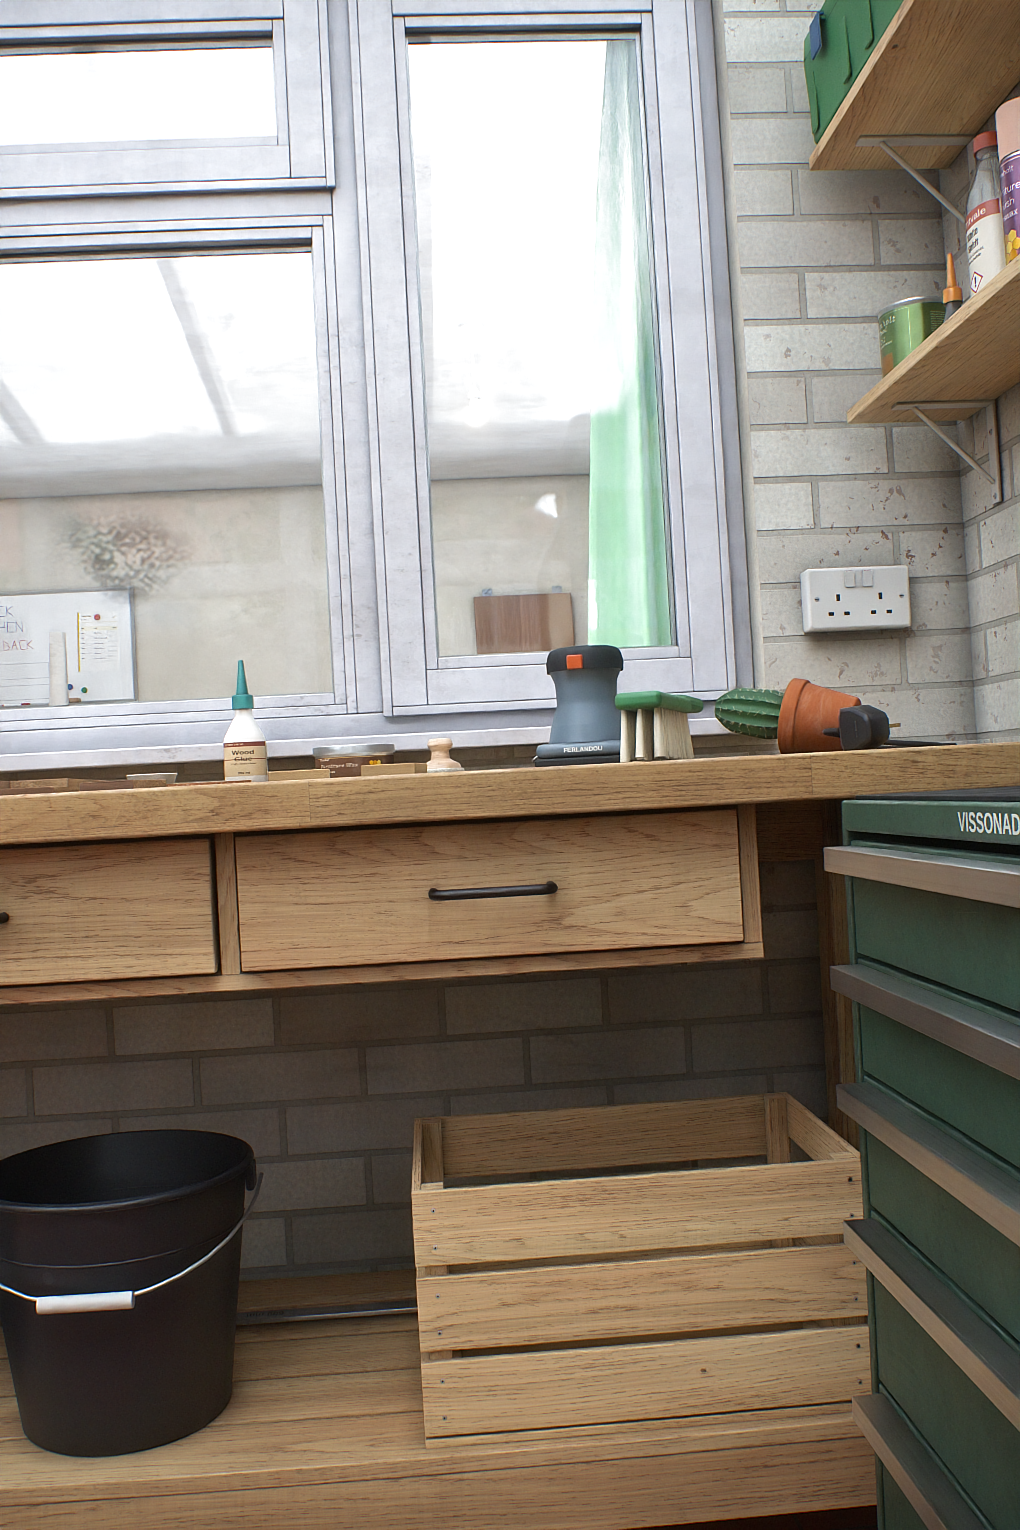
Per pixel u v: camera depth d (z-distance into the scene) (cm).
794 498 185.9
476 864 124.5
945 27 148.4
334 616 187.9
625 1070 182.9
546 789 120.5
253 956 123.1
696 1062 183.5
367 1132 180.5
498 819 174.4
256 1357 150.0
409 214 188.6
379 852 124.0
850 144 176.0
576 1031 182.6
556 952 125.0
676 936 125.5
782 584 185.5
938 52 153.7
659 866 125.6
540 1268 127.9
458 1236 127.2
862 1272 129.5
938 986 95.3
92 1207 124.7
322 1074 180.3
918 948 97.9
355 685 187.6
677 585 189.9
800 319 186.4
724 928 125.8
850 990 106.0
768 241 186.4
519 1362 127.3
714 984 183.9
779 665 185.3
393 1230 180.5
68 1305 124.1
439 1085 181.3
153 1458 127.3
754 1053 184.0
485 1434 127.3
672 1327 128.3
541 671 188.0
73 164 185.4
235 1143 146.7
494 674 187.6
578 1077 182.4
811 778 122.0
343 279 188.6
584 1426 127.8
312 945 123.4
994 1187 81.4
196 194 187.5
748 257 186.2
